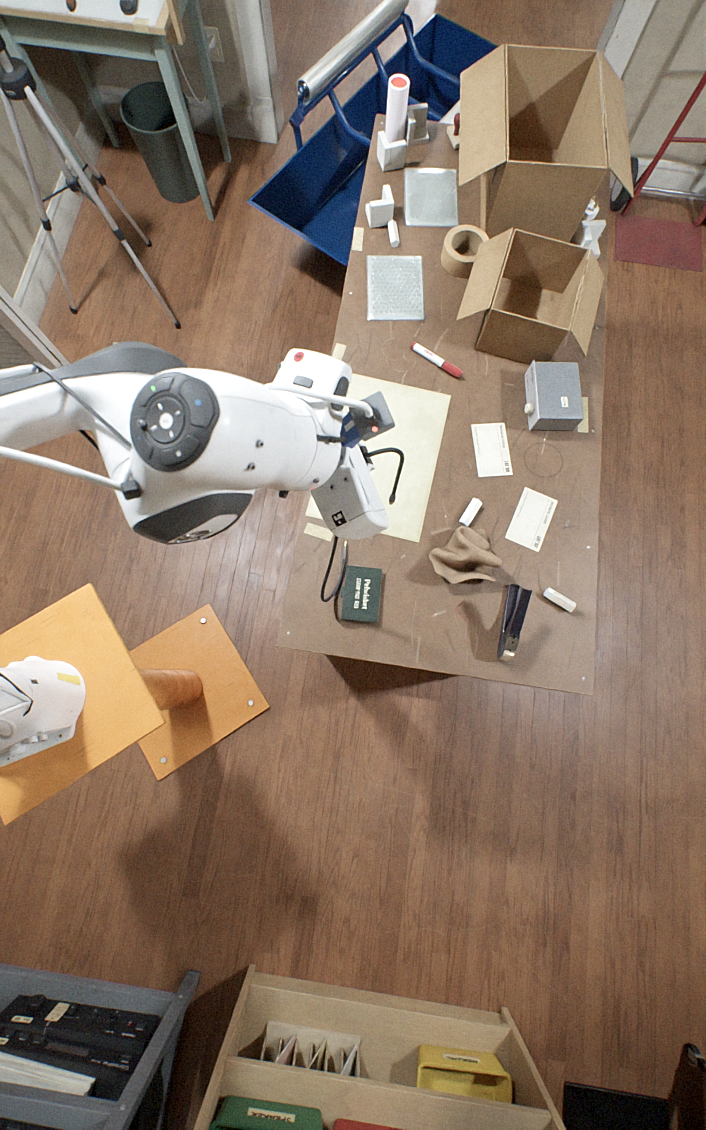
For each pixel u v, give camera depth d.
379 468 1.056
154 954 1.573
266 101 2.211
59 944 1.576
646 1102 1.493
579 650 0.973
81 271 2.190
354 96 1.942
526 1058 1.343
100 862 1.633
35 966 1.560
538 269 1.128
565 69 1.111
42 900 1.604
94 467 1.968
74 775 0.931
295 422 0.403
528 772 1.722
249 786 1.696
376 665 1.801
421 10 2.621
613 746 1.747
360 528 0.513
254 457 0.360
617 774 1.725
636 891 1.639
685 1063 1.528
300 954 1.580
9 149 1.861
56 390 0.390
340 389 0.442
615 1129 1.475
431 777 1.713
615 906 1.628
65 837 1.649
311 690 1.776
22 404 0.379
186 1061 1.508
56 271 2.184
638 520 1.952
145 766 1.706
